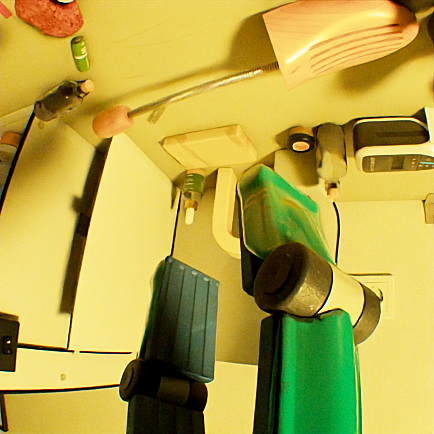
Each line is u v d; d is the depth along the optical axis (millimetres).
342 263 636
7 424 741
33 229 417
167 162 577
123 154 493
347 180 572
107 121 312
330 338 56
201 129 472
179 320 109
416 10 228
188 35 307
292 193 99
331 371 52
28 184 409
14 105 425
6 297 363
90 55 336
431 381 494
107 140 519
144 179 553
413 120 368
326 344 55
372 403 520
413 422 476
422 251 588
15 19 267
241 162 513
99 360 529
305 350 55
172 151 499
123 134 491
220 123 454
